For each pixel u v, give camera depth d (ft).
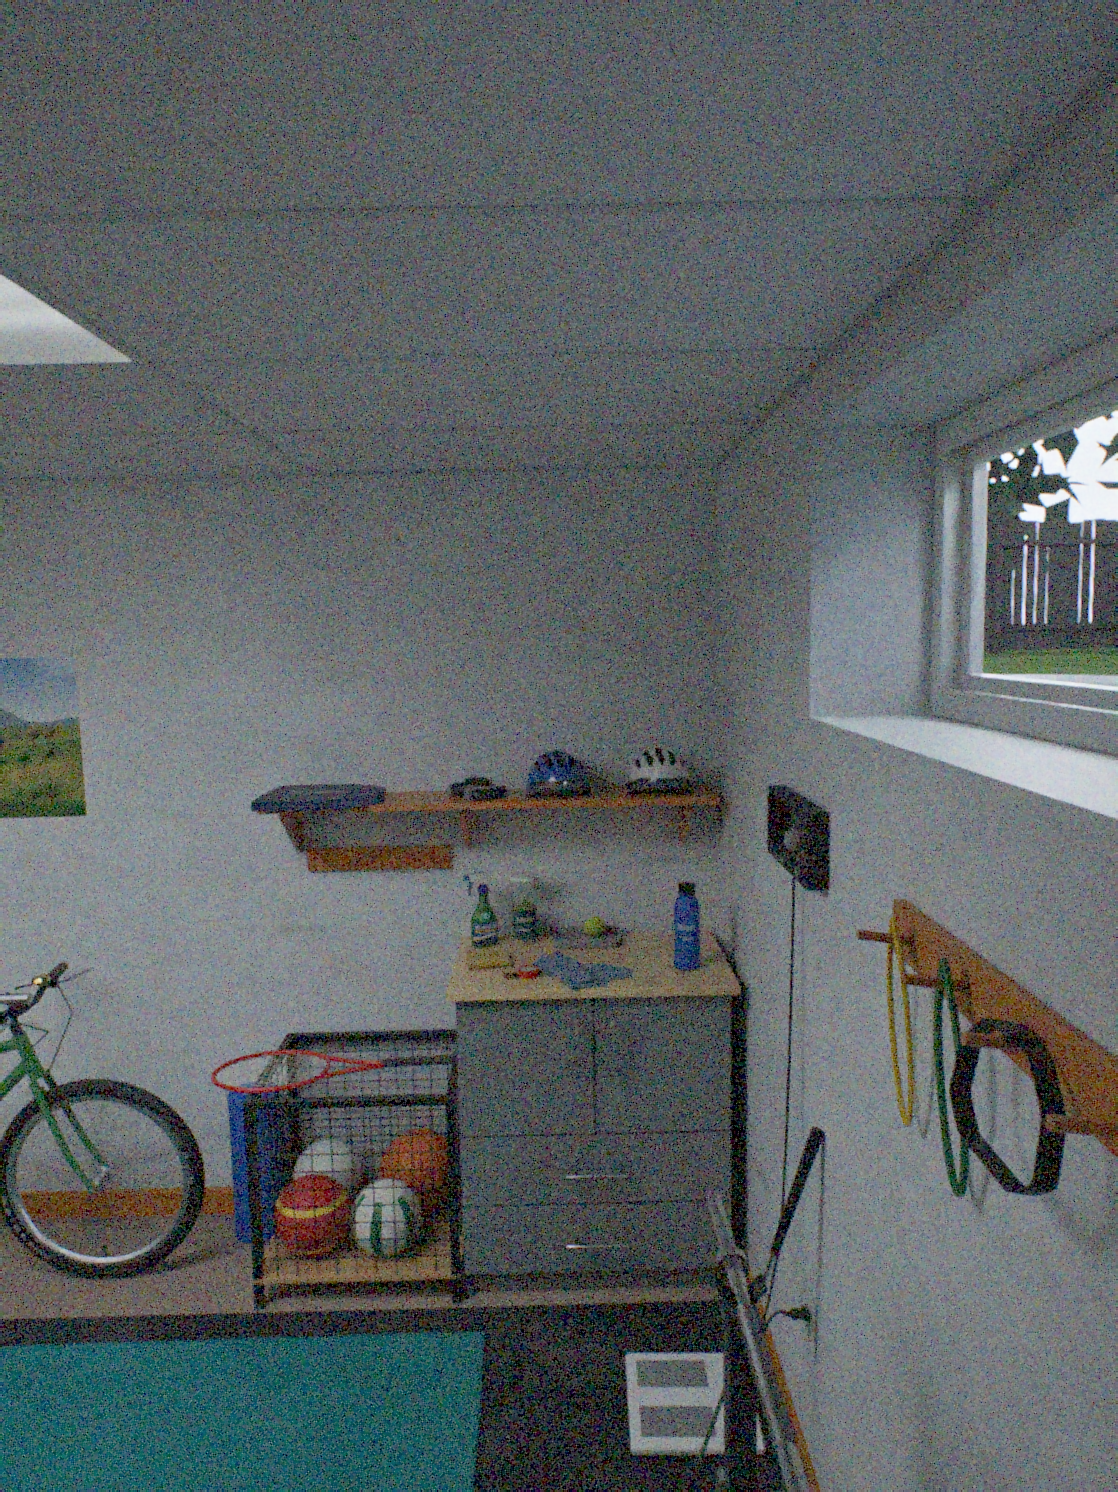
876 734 5.463
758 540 8.040
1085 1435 3.285
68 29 2.589
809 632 6.532
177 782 10.145
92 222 3.773
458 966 9.370
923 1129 4.686
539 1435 7.573
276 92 2.910
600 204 3.717
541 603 9.981
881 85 2.944
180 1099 10.514
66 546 9.876
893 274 4.541
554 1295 9.192
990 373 5.053
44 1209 10.586
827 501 6.416
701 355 5.824
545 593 9.970
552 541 9.915
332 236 3.970
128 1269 9.520
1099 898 3.128
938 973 4.037
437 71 2.820
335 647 10.010
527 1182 9.000
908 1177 4.903
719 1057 8.887
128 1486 7.177
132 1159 10.582
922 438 6.378
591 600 9.982
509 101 2.988
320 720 10.089
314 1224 9.035
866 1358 5.652
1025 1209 3.674
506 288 4.615
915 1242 4.826
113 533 9.867
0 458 8.584
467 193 3.607
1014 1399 3.799
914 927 4.570
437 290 4.621
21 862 10.220
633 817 10.228
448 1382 8.107
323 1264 9.244
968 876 4.113
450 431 7.863
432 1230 9.734
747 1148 9.102
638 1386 7.919
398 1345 8.541
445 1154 9.929
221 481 9.821
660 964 9.303
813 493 6.409
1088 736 4.642
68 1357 8.484
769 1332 8.250
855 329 5.347
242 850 10.228
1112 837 3.047
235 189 3.534
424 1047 10.476
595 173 3.471
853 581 6.473
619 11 2.564
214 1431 7.658
